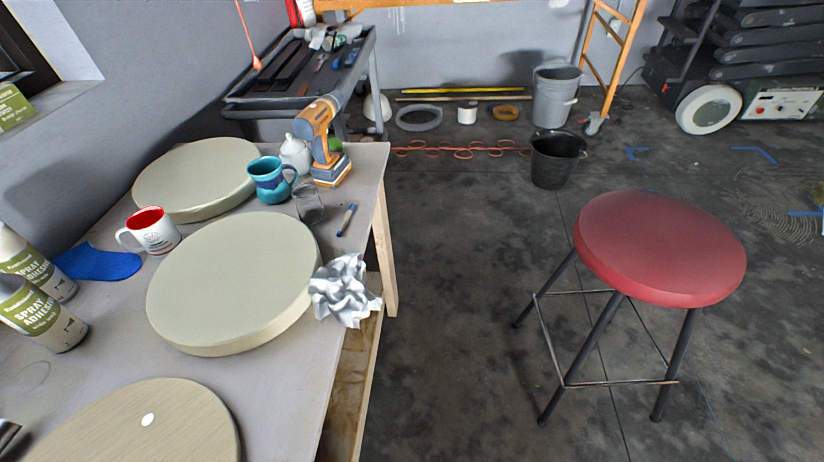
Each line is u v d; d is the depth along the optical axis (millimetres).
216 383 655
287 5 2017
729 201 2041
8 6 925
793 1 1950
